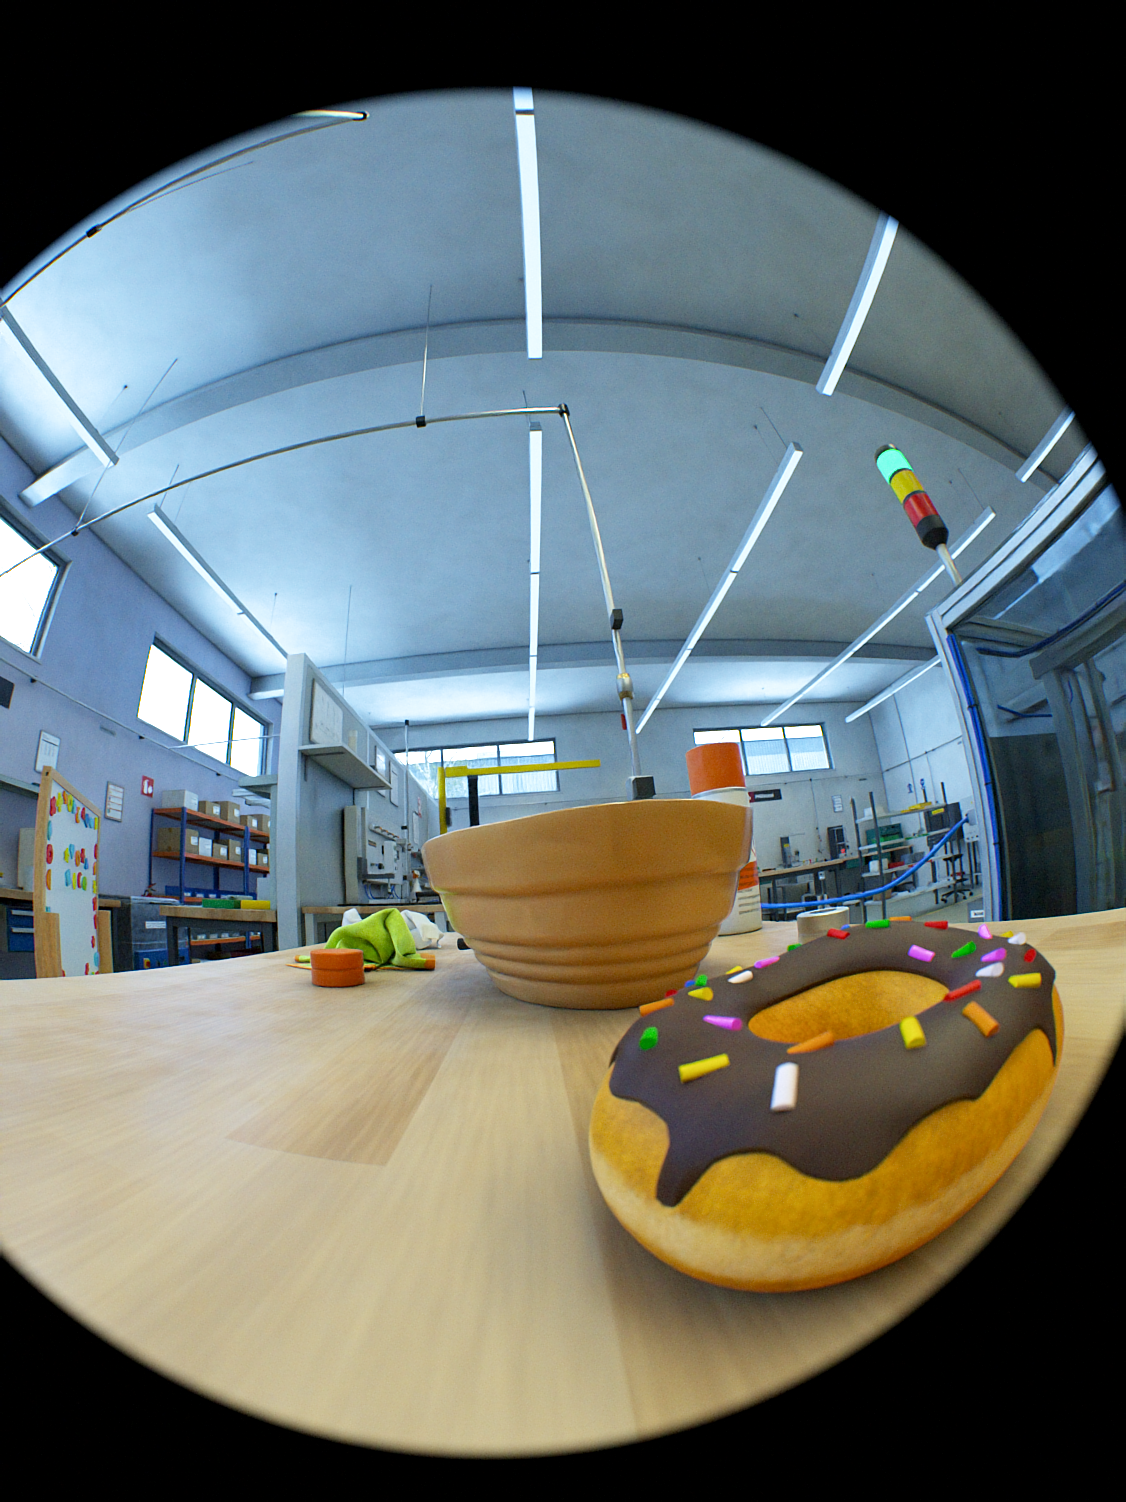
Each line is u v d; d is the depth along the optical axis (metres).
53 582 2.875
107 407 2.040
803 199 0.793
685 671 7.230
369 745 3.412
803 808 8.110
